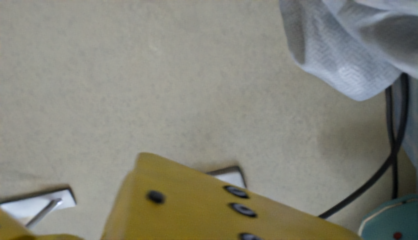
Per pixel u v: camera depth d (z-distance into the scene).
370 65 0.307
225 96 0.522
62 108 0.515
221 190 0.161
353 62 0.306
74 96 0.508
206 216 0.134
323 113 0.542
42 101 0.509
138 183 0.136
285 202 0.607
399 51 0.237
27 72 0.490
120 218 0.132
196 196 0.145
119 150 0.548
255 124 0.543
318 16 0.304
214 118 0.535
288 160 0.573
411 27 0.243
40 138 0.532
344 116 0.546
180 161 0.562
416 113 0.453
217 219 0.135
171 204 0.132
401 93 0.459
